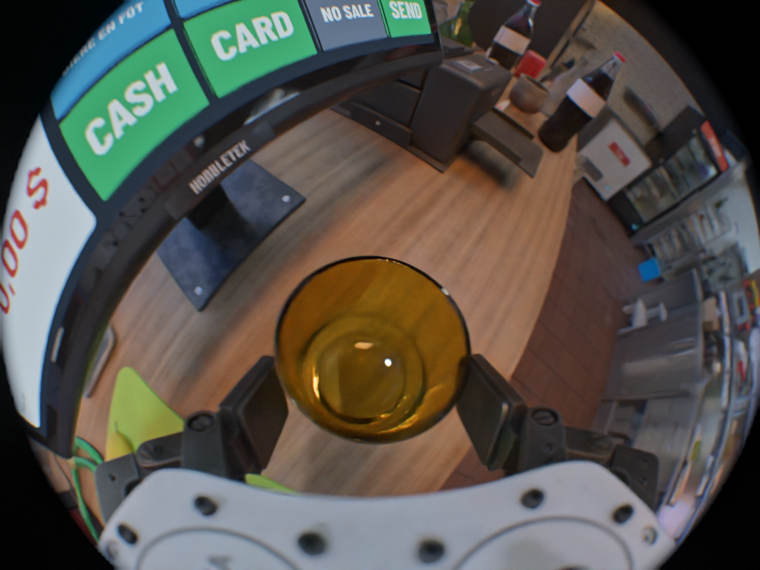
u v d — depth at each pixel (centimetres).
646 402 84.6
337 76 8.1
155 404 14.8
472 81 17.1
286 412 9.3
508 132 26.1
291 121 8.0
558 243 29.9
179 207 6.0
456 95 19.3
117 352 15.0
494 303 24.8
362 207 25.2
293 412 18.4
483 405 7.5
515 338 24.2
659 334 96.5
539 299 26.3
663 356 84.4
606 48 78.5
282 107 7.3
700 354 49.9
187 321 18.5
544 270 27.8
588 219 177.5
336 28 6.2
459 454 19.6
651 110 92.4
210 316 19.2
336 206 24.7
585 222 174.2
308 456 17.4
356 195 25.5
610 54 81.1
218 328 19.0
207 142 5.7
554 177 35.3
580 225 170.2
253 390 6.7
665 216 134.5
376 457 18.5
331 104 9.1
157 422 14.2
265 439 6.8
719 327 45.4
